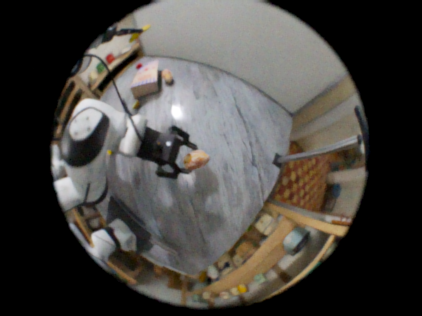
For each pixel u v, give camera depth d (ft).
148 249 0.941
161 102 1.488
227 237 1.137
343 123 1.057
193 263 0.958
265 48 0.811
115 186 1.144
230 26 0.653
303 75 0.770
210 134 1.427
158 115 1.437
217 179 1.314
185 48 1.454
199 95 1.554
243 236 1.840
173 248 0.975
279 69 1.023
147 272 1.263
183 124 1.431
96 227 1.351
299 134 3.622
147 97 1.500
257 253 0.908
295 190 3.882
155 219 1.122
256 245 1.560
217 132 1.440
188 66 1.727
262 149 1.441
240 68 1.497
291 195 3.818
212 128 1.447
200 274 1.333
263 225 1.505
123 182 1.181
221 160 1.366
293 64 0.745
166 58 1.808
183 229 1.130
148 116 1.424
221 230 1.162
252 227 1.991
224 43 1.075
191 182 1.283
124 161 1.250
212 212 1.218
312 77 0.650
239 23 0.531
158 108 1.462
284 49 0.611
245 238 1.746
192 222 1.166
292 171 4.076
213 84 1.630
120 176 1.194
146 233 0.920
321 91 0.683
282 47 0.601
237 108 1.550
